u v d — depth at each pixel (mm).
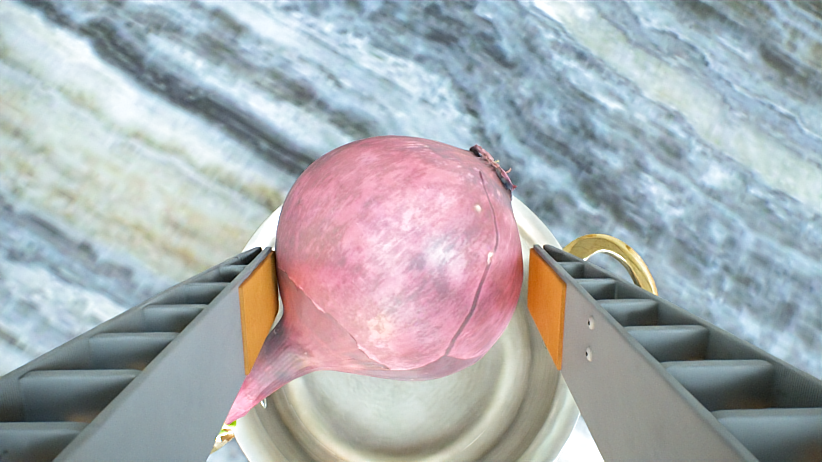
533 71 452
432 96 440
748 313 421
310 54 439
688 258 427
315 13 448
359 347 155
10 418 87
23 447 74
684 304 418
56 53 421
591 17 469
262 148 418
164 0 439
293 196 161
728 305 421
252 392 167
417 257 144
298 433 360
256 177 413
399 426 379
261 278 154
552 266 151
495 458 335
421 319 148
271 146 419
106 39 427
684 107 457
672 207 436
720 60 470
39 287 382
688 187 441
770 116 462
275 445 293
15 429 73
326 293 150
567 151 439
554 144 439
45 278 384
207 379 114
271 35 440
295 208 157
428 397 385
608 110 450
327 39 443
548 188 430
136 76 423
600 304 122
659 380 88
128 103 417
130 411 81
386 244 144
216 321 120
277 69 434
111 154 407
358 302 147
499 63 451
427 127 433
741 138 455
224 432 174
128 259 391
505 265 158
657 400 89
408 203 146
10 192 395
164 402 93
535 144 438
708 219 436
